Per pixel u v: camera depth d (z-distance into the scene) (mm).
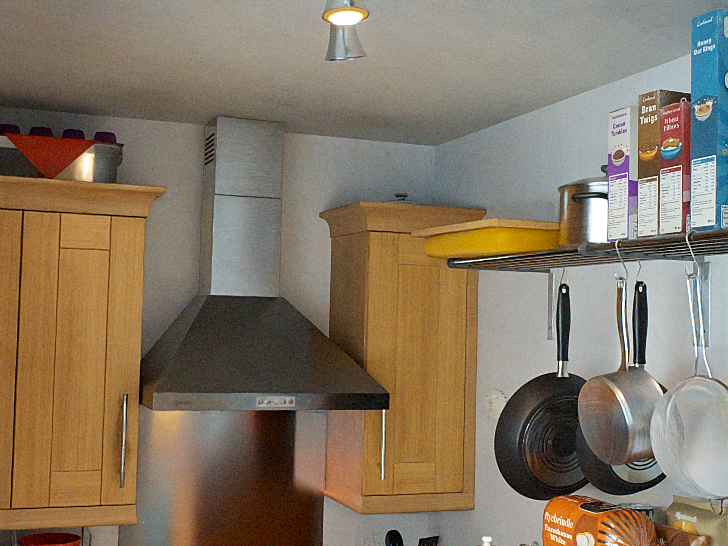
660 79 2209
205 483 2971
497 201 2872
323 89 2520
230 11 1907
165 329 2952
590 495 2390
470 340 2941
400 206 2836
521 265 2444
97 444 2564
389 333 2849
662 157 1795
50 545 2555
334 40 1538
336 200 3150
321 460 3097
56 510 2527
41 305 2529
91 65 2338
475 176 3004
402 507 2844
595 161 2427
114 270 2594
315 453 3091
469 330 2941
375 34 2034
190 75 2410
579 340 2459
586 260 2191
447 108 2703
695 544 1861
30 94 2658
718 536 1868
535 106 2653
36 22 2009
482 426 2901
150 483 2916
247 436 3020
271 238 2899
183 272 2977
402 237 2874
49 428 2525
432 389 2889
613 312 2335
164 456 2933
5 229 2506
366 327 2836
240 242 2867
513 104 2635
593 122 2442
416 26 1973
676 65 2160
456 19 1922
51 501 2520
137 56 2249
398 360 2857
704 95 1696
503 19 1914
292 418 3070
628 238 1877
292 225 3098
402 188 3229
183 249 2979
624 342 1848
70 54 2246
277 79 2429
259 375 2585
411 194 3239
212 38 2091
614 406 1788
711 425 1589
